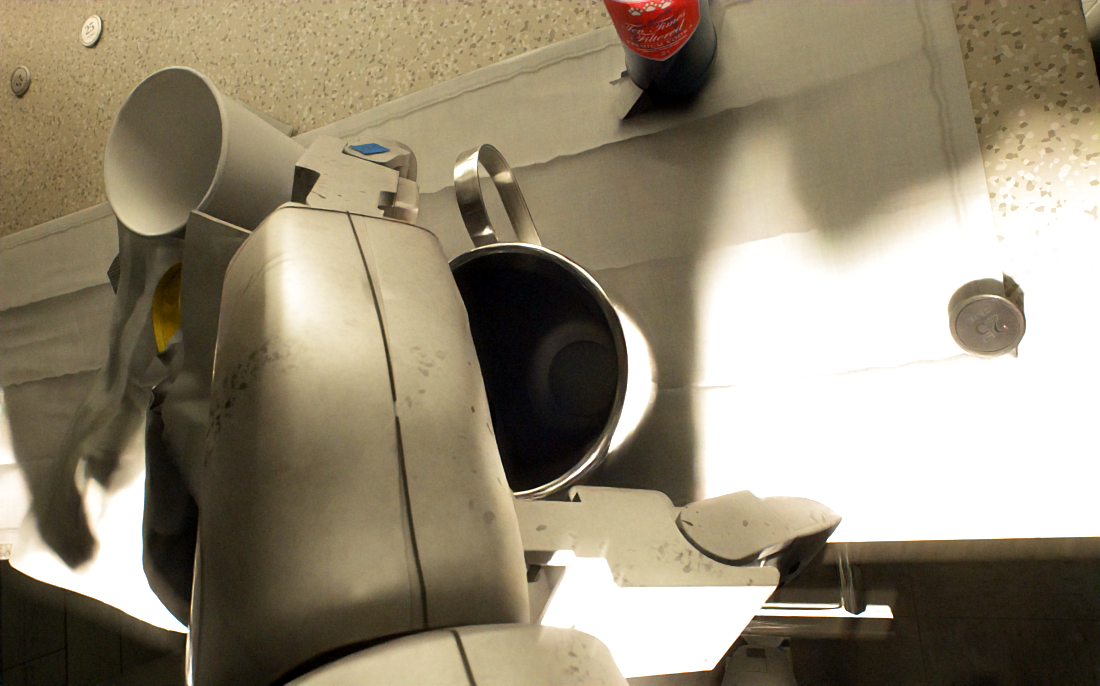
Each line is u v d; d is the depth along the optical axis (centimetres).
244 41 36.4
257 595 5.9
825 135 23.9
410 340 7.9
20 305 42.9
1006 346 21.0
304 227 9.1
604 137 27.2
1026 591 92.3
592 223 27.3
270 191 27.1
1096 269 20.5
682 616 9.8
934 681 96.0
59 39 43.3
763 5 25.1
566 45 28.3
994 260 21.5
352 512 6.3
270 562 6.0
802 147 24.2
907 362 22.4
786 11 24.7
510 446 24.8
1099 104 20.8
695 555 10.1
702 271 25.3
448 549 6.6
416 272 9.2
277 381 6.8
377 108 32.2
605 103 27.3
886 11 23.3
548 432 26.6
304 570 5.9
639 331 18.9
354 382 7.1
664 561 9.7
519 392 27.1
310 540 6.1
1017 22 21.8
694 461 24.9
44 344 41.7
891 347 22.6
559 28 28.6
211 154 30.7
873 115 23.3
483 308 23.9
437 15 31.2
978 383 21.5
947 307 22.0
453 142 30.3
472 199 18.7
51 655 110.3
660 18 20.3
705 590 9.5
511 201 22.8
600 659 6.1
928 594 97.0
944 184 22.3
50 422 40.9
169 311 25.6
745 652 64.6
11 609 105.6
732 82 25.0
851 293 23.2
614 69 27.3
